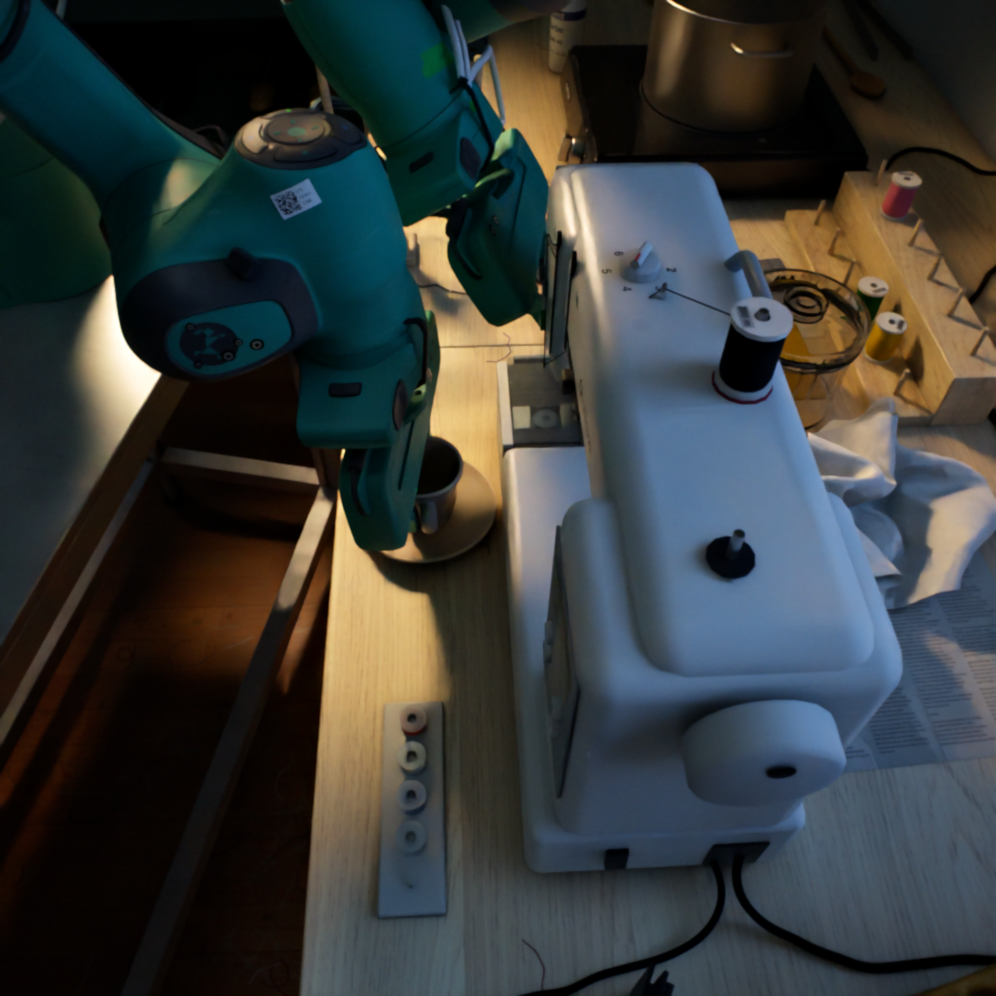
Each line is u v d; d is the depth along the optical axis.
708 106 1.022
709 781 0.369
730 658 0.365
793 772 0.357
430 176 0.621
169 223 0.491
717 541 0.390
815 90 1.111
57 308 0.946
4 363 0.893
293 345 0.524
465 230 0.653
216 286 0.483
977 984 0.459
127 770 1.392
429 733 0.638
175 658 1.516
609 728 0.392
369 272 0.516
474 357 0.893
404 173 0.642
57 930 1.244
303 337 0.525
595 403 0.469
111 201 0.544
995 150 1.137
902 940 0.558
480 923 0.564
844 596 0.377
